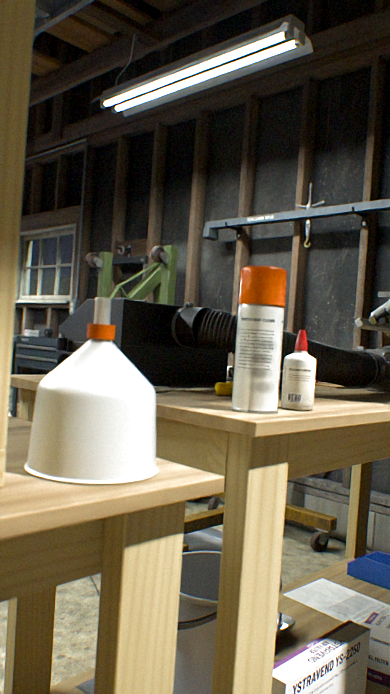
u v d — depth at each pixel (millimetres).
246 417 742
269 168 3406
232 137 3615
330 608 1683
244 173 3420
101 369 618
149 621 636
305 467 910
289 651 1430
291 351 1095
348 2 3074
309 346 1117
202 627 1152
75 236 4615
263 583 784
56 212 4825
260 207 3440
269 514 784
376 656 1315
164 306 1138
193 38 3893
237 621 750
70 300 4548
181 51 3972
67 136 4728
